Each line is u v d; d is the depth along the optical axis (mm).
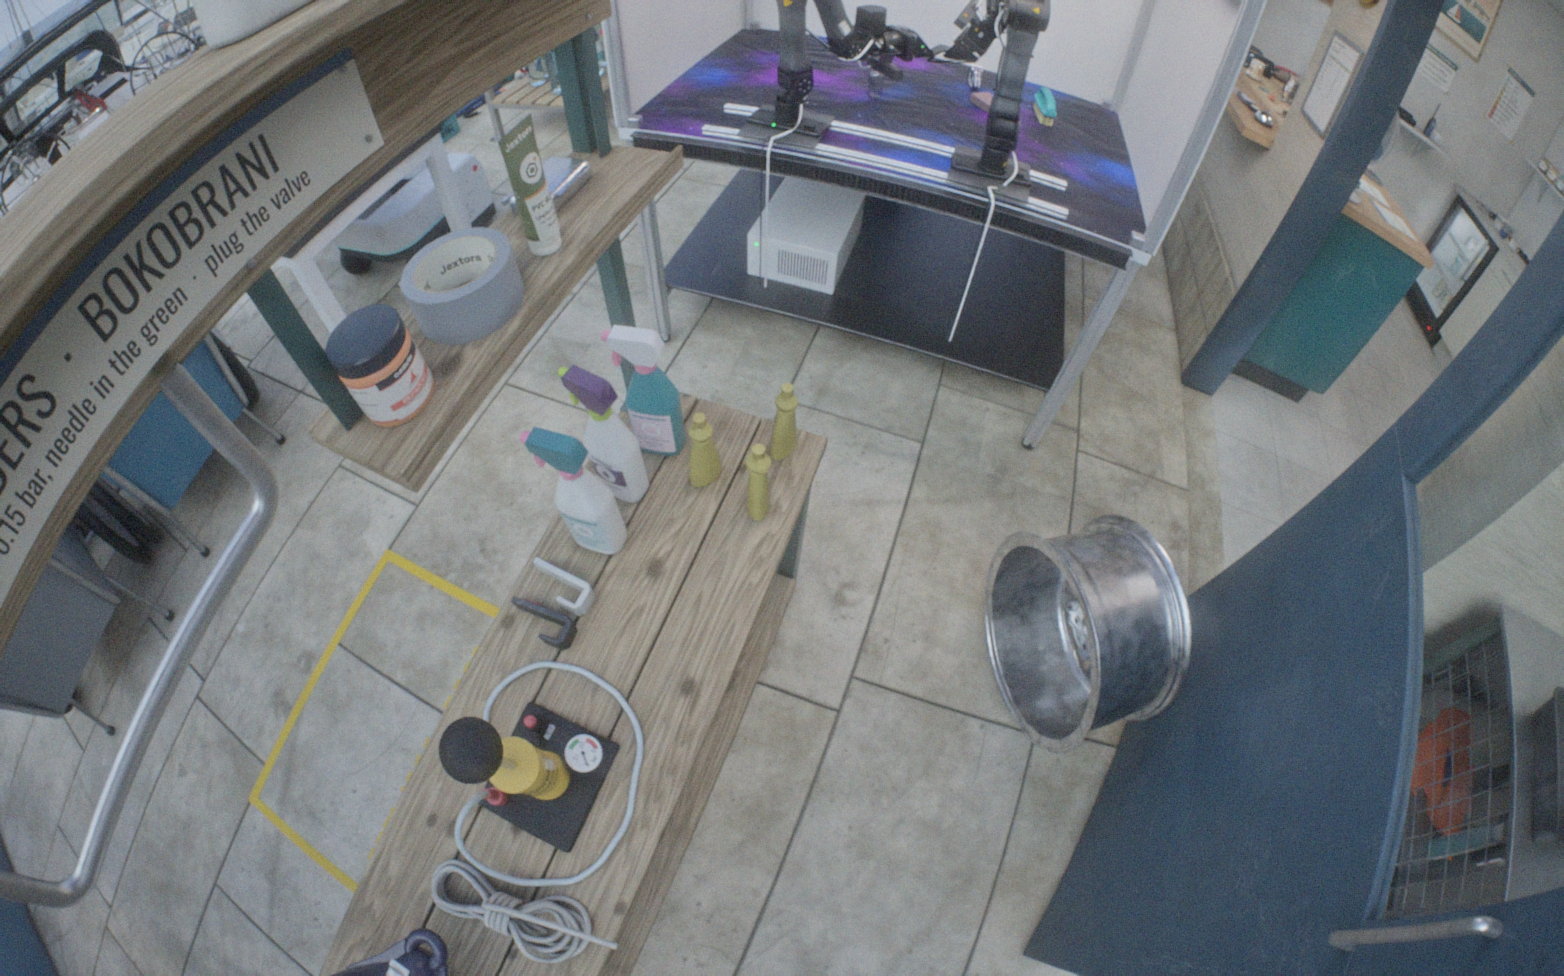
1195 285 2042
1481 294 1780
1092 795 1270
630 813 729
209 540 1619
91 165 145
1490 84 1293
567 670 845
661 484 1019
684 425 1086
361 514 1695
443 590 1570
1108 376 2024
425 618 1525
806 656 1495
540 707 803
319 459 1807
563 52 567
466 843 697
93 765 1118
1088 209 1241
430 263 502
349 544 1637
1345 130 1040
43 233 122
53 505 202
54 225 126
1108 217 1229
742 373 1998
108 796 237
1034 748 1349
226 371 1404
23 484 179
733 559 946
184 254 256
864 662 1485
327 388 413
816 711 1419
